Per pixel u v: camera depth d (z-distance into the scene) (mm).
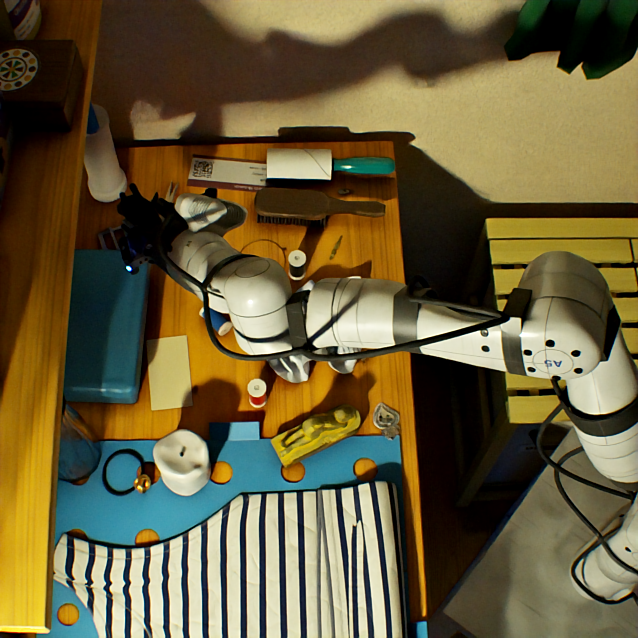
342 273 1488
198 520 1323
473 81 1486
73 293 1395
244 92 1498
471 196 1790
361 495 1317
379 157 1538
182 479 1278
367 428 1386
